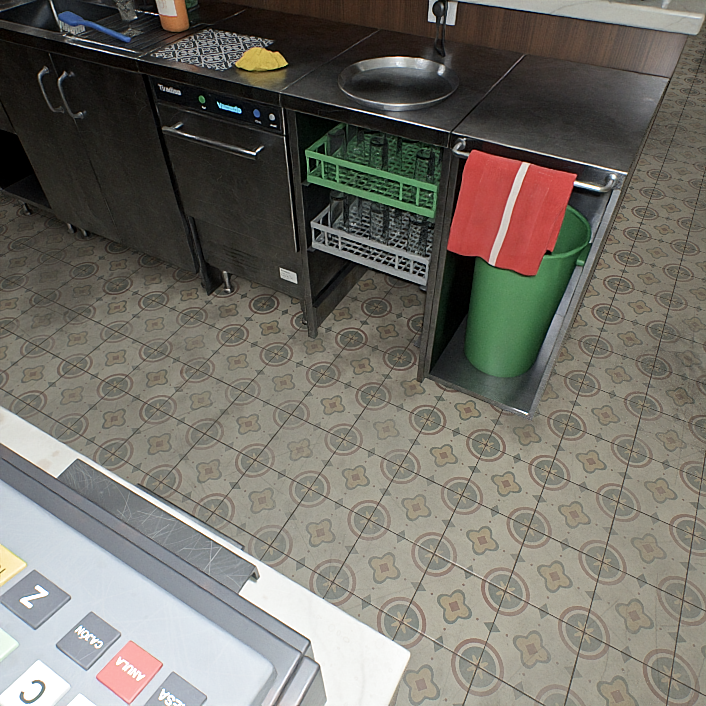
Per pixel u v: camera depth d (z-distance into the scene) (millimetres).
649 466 1656
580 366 1933
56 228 2551
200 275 2200
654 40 1369
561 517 1548
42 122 1972
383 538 1512
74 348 2021
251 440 1736
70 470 485
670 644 1322
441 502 1583
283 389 1877
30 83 1860
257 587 494
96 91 1719
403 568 1455
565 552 1479
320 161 1617
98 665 321
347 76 1414
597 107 1286
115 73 1625
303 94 1355
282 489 1617
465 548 1490
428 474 1646
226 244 1964
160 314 2141
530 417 1723
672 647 1318
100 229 2256
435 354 1816
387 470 1657
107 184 2020
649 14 1157
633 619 1362
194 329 2082
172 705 305
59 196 2249
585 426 1758
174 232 2004
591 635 1338
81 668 318
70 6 1962
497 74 1428
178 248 2059
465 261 1709
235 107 1493
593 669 1288
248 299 2196
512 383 1806
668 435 1731
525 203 1165
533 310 1580
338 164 1478
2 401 1855
